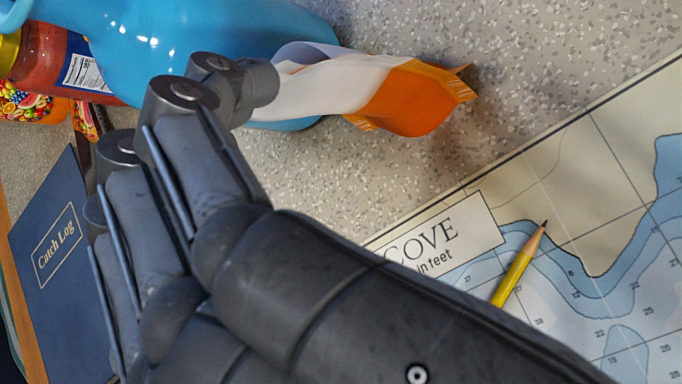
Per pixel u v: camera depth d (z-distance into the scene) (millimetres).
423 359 84
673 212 267
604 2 289
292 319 89
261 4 324
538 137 306
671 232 267
